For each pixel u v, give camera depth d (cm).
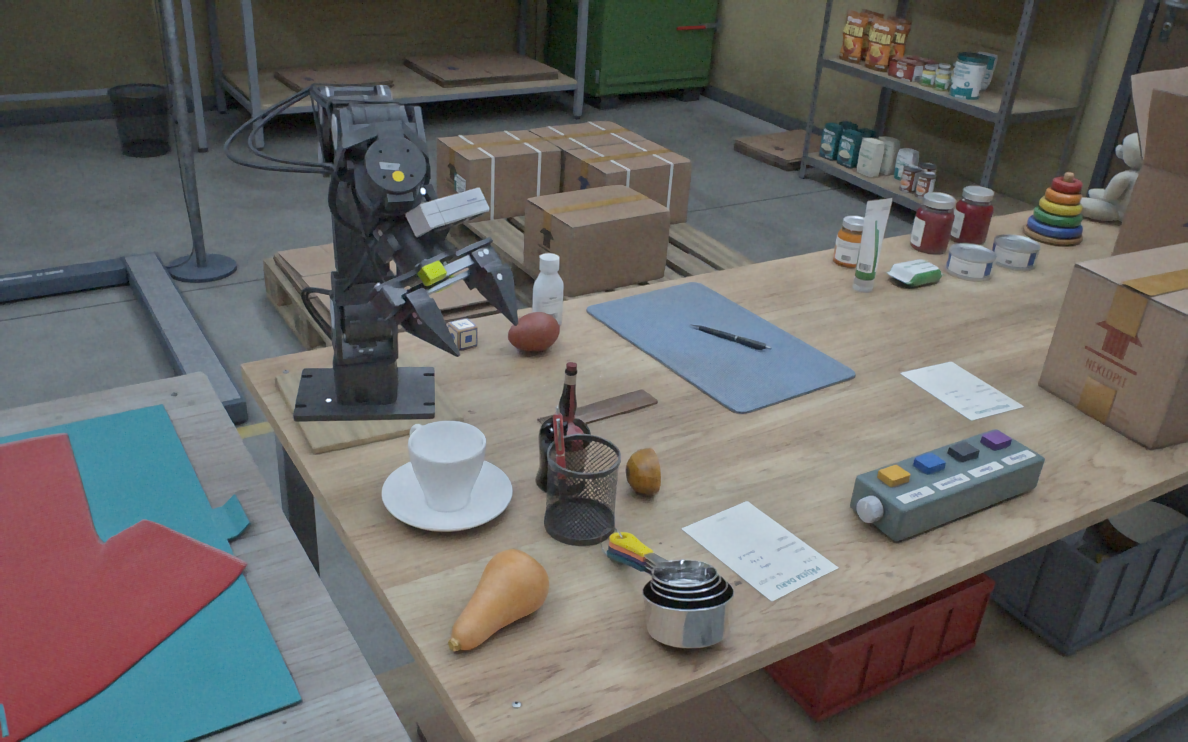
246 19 480.2
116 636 99.3
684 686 100.0
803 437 140.3
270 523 117.5
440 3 606.6
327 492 123.2
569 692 97.9
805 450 137.5
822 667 175.3
